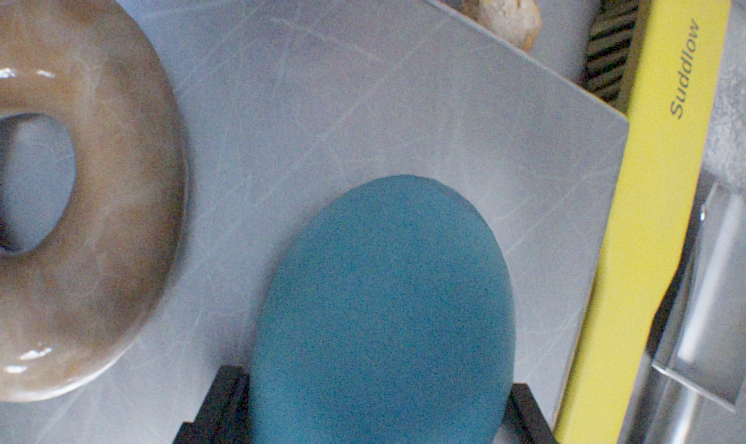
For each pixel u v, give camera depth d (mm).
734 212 304
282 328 128
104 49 138
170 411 165
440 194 136
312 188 175
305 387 122
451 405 121
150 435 164
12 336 129
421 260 124
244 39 171
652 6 250
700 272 304
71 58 136
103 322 137
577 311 192
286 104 174
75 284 134
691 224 315
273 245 172
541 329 189
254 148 172
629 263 241
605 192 194
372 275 122
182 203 150
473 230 133
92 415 161
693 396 280
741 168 324
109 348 140
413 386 118
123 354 163
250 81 172
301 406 123
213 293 169
